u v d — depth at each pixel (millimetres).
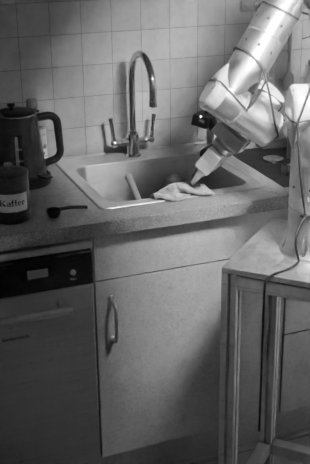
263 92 2199
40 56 2607
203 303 2449
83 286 2268
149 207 2299
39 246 2198
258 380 2624
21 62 2591
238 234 2416
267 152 2806
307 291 1965
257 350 2583
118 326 2312
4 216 2170
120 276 2314
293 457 2552
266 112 2144
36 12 2558
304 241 2065
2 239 2105
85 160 2723
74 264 2231
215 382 2562
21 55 2584
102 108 2740
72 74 2664
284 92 2978
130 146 2737
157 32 2726
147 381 2465
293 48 2934
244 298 2499
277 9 2114
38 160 2451
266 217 2433
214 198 2366
